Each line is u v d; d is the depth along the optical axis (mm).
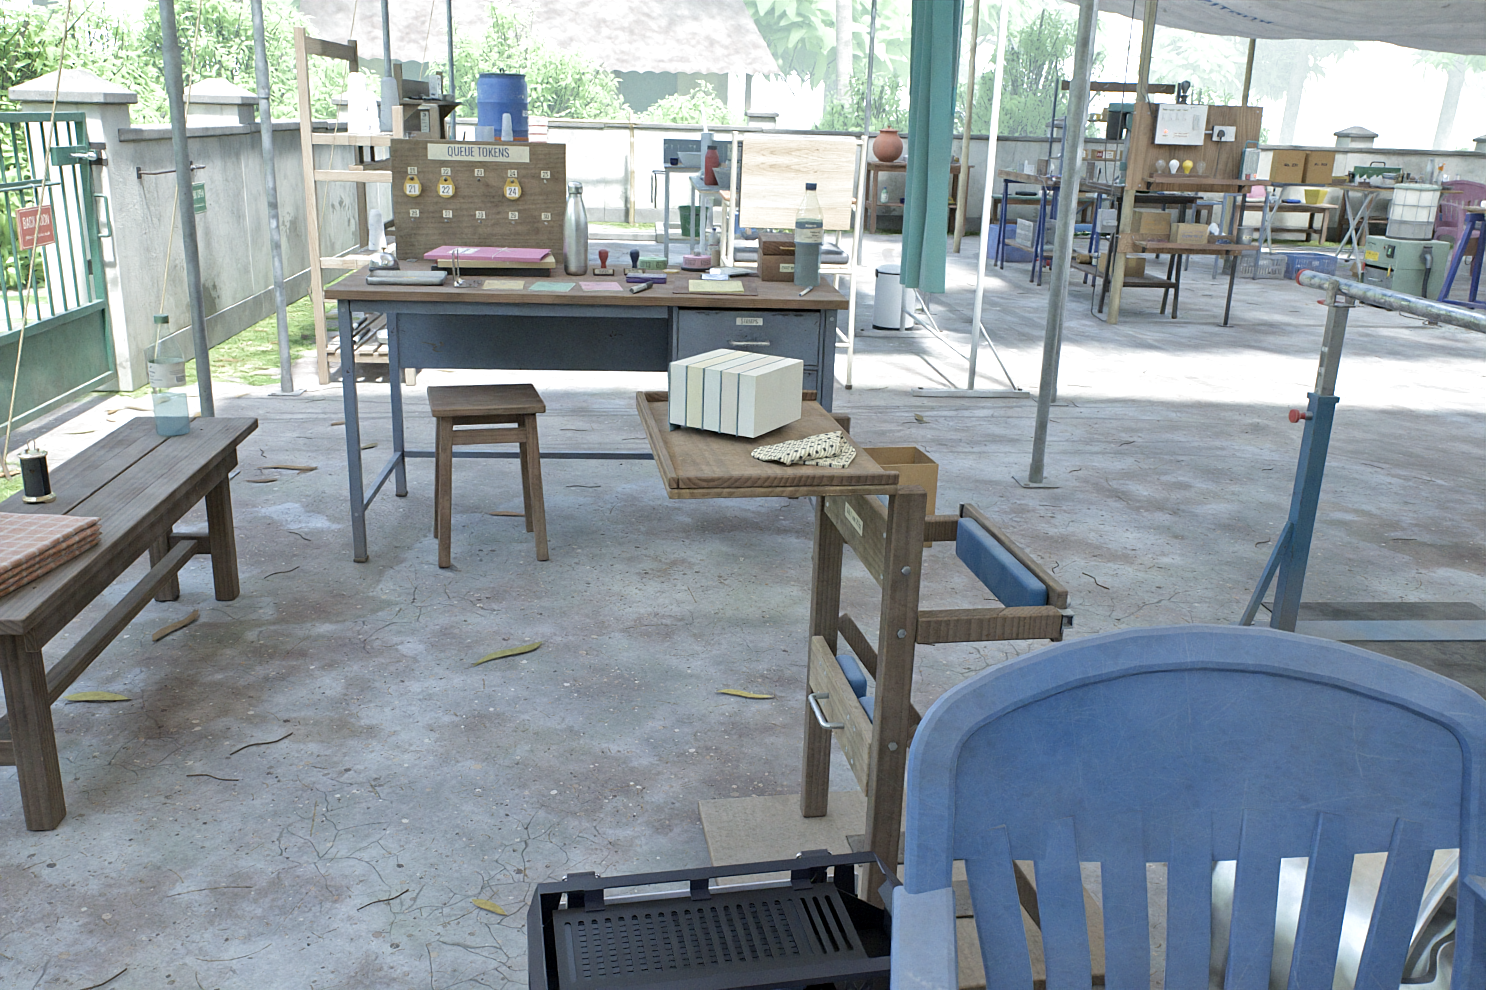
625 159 13423
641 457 3953
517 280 3374
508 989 1755
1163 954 1876
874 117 15157
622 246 11279
